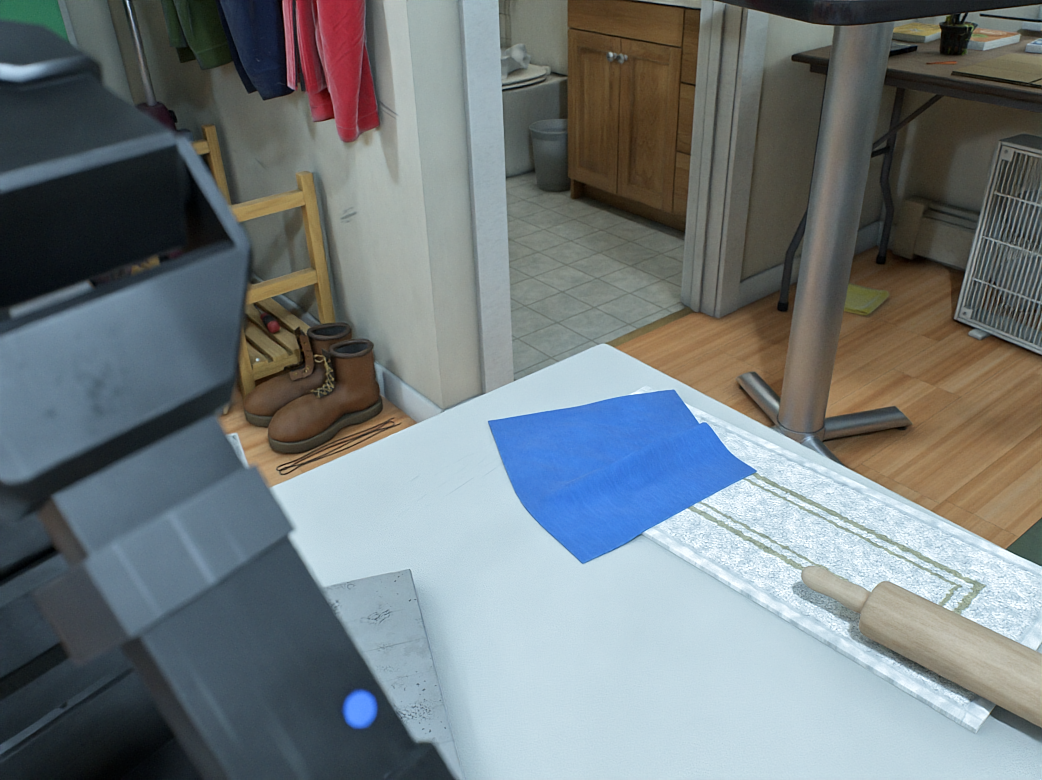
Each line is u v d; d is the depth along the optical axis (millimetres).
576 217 3420
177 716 198
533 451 830
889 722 573
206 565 201
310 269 2301
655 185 3186
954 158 2789
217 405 213
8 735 379
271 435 2118
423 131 1787
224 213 226
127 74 3168
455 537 740
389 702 218
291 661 207
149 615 191
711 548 712
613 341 2557
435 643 642
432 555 722
